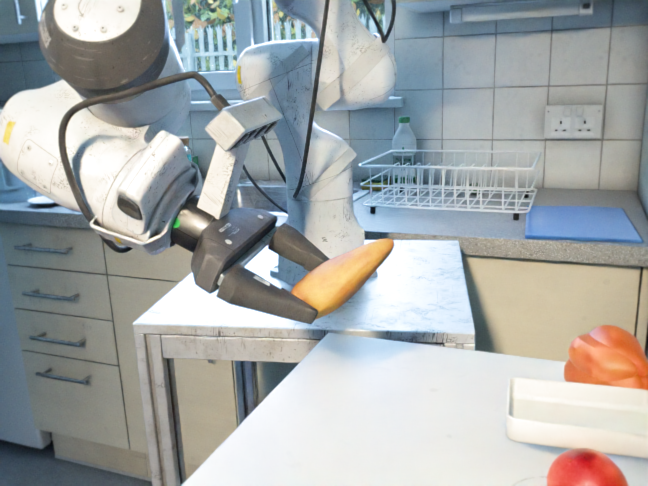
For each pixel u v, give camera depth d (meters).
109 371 1.904
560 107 1.748
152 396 0.936
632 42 1.676
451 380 0.703
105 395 1.937
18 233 1.899
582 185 1.813
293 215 1.028
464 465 0.551
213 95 0.509
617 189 1.781
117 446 1.975
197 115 2.230
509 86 1.819
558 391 0.561
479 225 1.437
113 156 0.542
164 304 0.975
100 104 0.532
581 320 1.340
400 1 1.572
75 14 0.473
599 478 0.450
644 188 1.584
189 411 1.824
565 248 1.276
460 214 1.553
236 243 0.529
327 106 0.973
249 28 2.129
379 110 1.980
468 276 1.408
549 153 1.824
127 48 0.481
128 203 0.500
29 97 0.562
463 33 1.829
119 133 0.567
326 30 0.909
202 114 2.221
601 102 1.740
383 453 0.573
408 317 0.886
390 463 0.558
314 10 0.894
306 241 0.609
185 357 0.906
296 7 0.895
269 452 0.581
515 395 0.572
